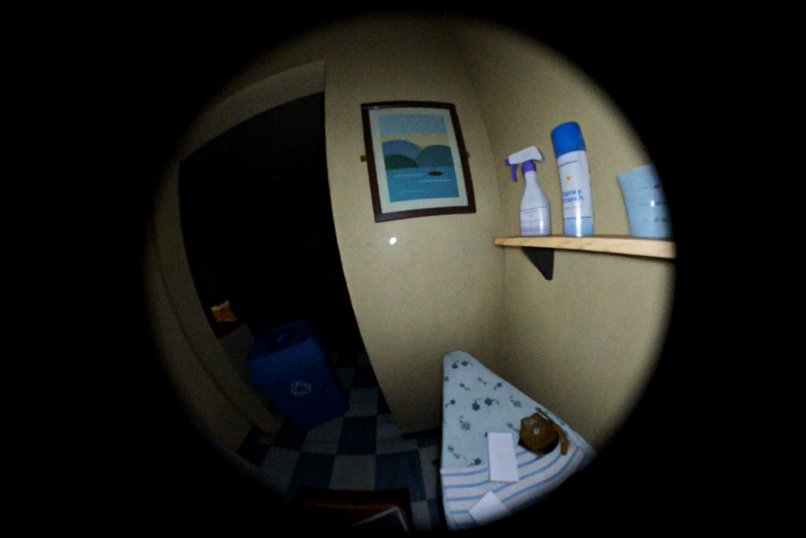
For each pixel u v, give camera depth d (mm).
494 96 288
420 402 601
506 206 428
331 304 3523
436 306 494
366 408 939
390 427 774
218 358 511
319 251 3784
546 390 298
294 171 1762
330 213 3624
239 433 432
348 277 438
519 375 429
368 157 357
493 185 434
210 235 1818
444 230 446
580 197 149
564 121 158
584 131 132
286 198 2568
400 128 356
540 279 344
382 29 231
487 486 111
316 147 1418
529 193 252
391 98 333
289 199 2667
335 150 355
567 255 253
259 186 1753
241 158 1034
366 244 426
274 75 234
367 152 353
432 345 527
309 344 743
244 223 2769
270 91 290
